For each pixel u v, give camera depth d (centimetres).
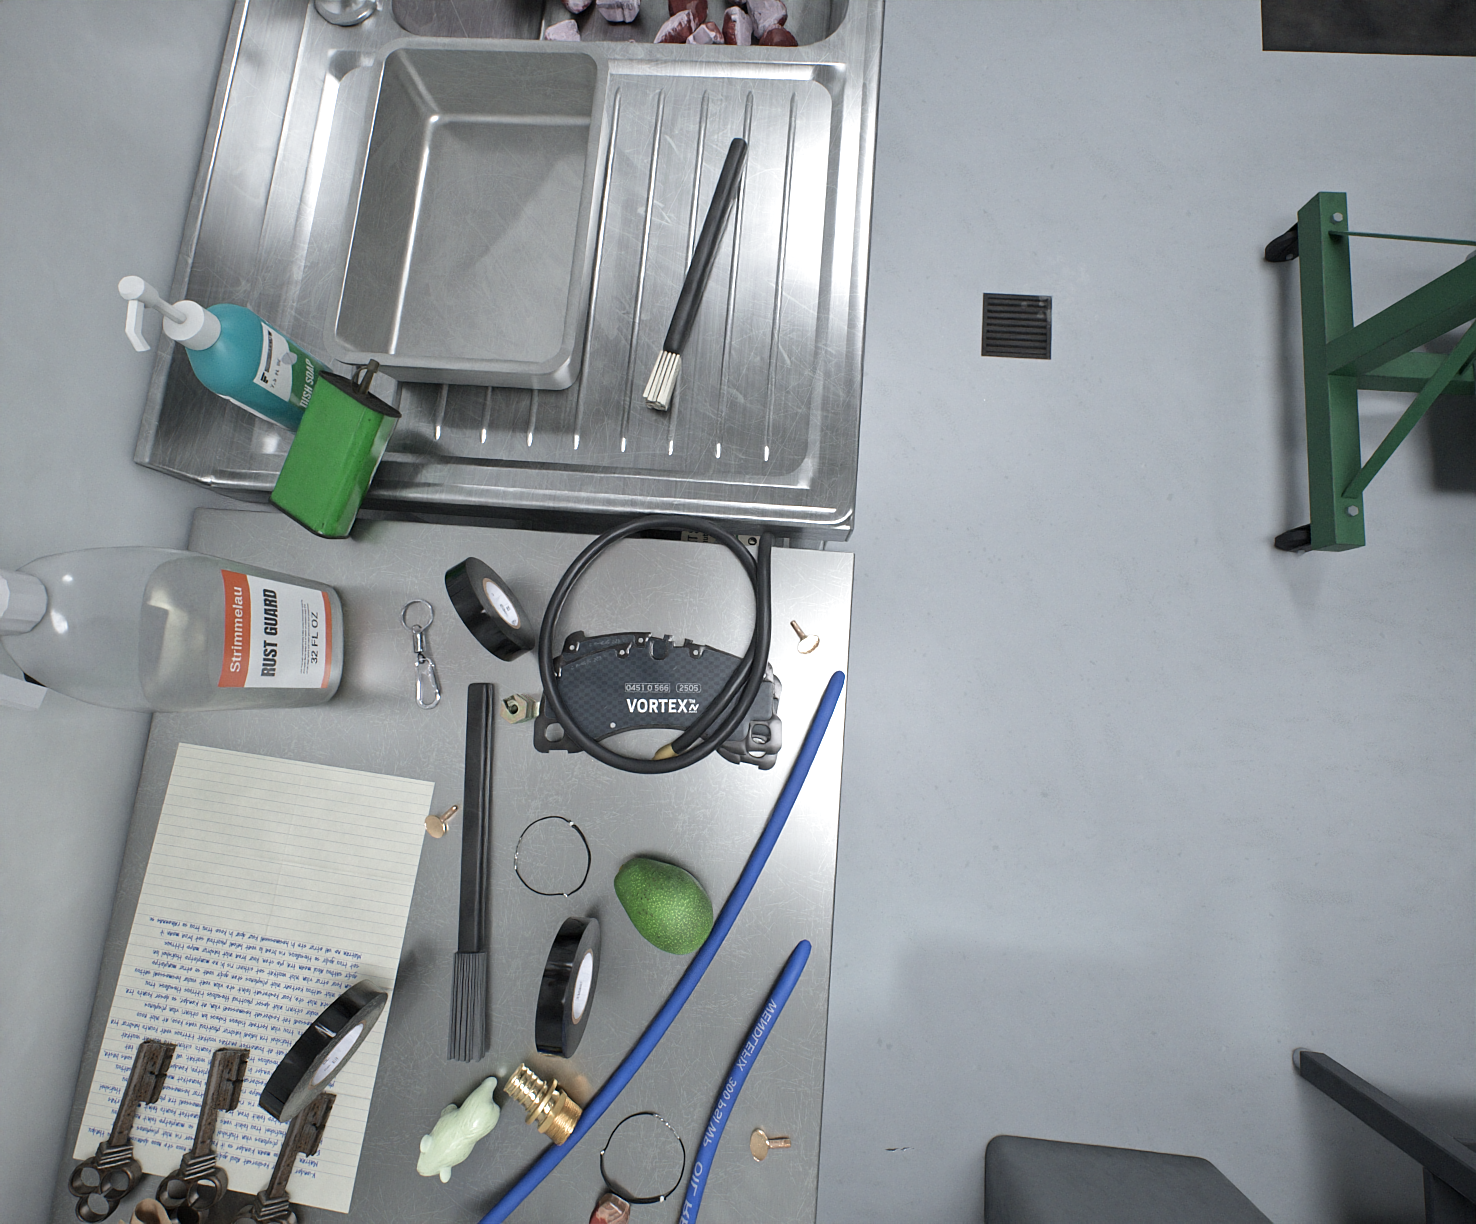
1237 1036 128.9
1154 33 161.8
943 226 156.7
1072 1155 123.1
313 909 52.4
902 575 145.0
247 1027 51.3
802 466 56.7
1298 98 157.6
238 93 58.0
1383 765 135.0
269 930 52.3
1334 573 141.0
